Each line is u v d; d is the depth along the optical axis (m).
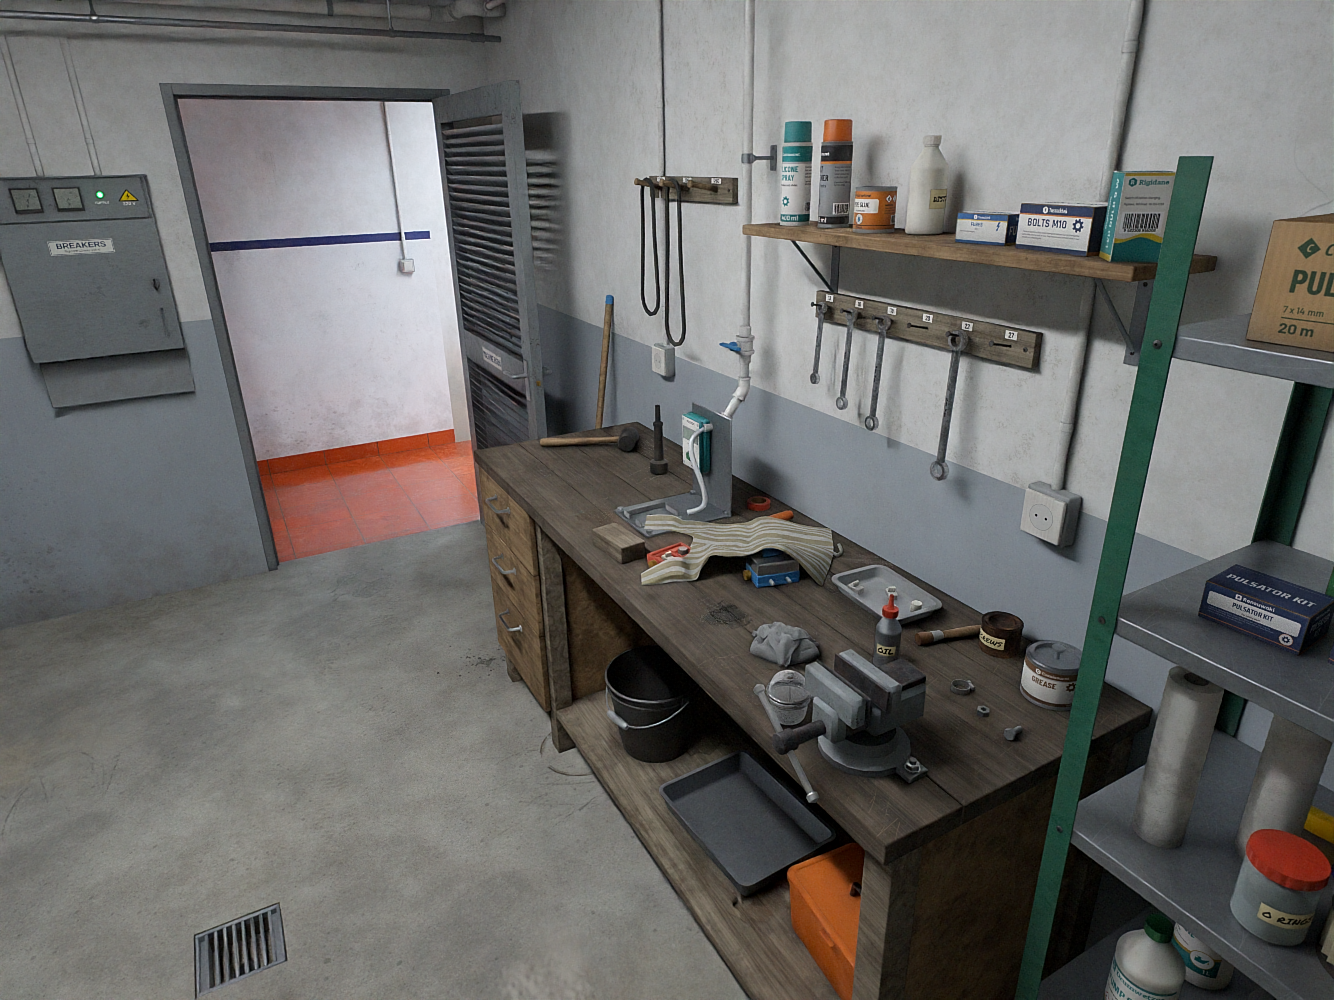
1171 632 0.993
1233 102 1.159
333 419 5.275
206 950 2.059
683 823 2.164
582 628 2.628
